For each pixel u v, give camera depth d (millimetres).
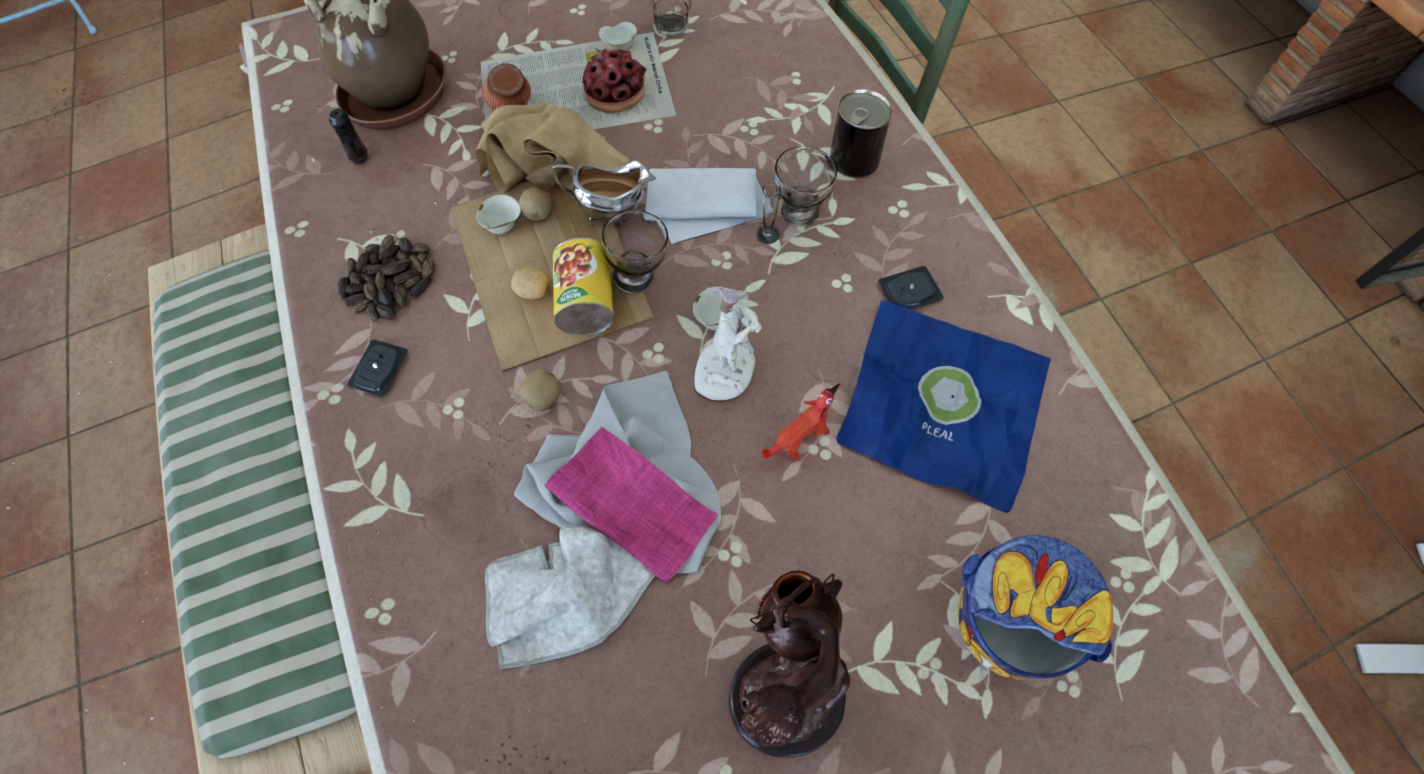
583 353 1016
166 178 2168
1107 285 1950
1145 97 2260
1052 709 814
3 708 1507
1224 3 2477
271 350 1324
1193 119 2221
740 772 794
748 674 775
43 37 2489
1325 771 767
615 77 1168
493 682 836
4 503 1716
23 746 1474
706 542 896
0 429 1805
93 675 1539
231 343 1327
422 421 976
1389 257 1465
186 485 1214
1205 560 875
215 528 1176
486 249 1088
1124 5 2463
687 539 901
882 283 1051
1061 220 2044
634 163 1050
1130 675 826
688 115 1201
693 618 867
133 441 1787
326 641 1104
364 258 1075
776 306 1044
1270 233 2028
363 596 873
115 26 2503
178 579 1152
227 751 1048
